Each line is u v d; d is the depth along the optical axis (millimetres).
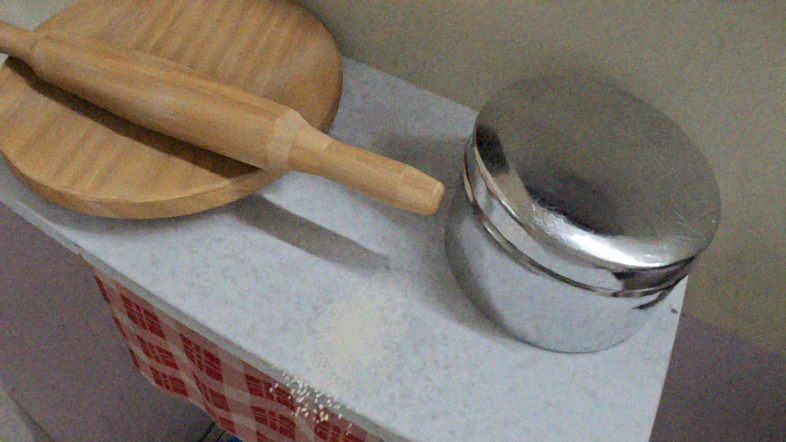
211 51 384
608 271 258
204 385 427
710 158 366
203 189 310
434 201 281
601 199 273
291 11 423
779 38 295
